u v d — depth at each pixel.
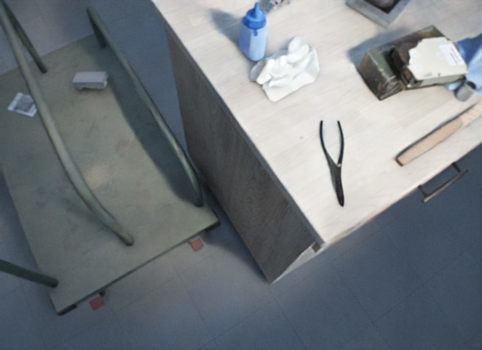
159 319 1.475
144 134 1.518
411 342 1.477
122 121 1.538
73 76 1.620
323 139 0.773
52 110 1.546
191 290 1.525
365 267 1.594
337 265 1.592
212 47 0.860
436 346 1.473
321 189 0.727
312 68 0.826
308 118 0.793
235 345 1.449
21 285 1.500
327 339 1.472
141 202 1.399
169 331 1.459
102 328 1.452
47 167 1.440
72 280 1.274
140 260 1.312
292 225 0.851
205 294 1.521
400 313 1.522
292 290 1.542
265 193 0.915
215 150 1.166
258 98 0.808
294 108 0.802
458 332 1.497
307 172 0.741
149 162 1.468
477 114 0.807
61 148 0.918
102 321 1.462
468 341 1.484
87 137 1.501
